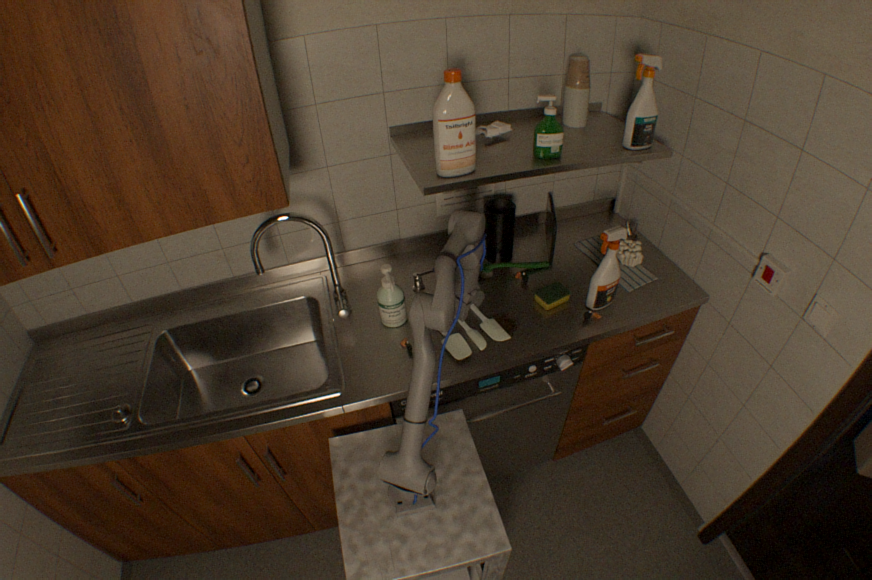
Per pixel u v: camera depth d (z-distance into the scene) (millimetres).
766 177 959
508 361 1129
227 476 1129
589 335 1180
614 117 1445
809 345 916
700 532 1458
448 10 1085
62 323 1253
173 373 1303
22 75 540
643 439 1802
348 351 1186
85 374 1139
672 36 1125
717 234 1187
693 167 1217
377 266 1480
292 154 1212
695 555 1390
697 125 1151
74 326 1278
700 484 1436
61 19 518
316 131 1192
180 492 1122
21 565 837
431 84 1205
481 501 902
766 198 976
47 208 701
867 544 1203
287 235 1369
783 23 760
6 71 521
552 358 1209
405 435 835
